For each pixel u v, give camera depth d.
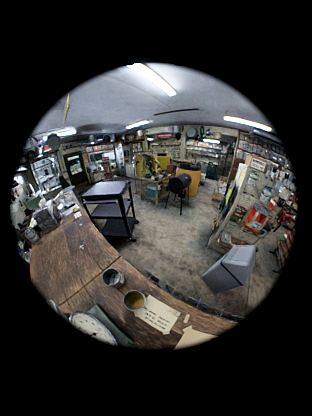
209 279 0.891
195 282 1.019
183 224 2.072
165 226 2.030
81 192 3.783
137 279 0.414
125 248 1.548
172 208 2.618
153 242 1.677
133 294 0.334
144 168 2.761
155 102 1.294
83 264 0.440
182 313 0.254
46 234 0.570
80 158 3.819
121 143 4.877
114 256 0.525
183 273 1.162
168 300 0.318
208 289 0.893
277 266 0.689
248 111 0.671
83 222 0.776
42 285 0.211
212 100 0.864
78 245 0.554
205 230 1.881
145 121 2.446
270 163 1.425
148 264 1.310
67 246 0.526
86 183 4.709
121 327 0.190
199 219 2.201
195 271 1.166
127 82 0.593
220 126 1.838
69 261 0.430
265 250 1.116
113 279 0.378
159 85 0.661
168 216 2.322
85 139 3.500
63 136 1.975
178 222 2.132
